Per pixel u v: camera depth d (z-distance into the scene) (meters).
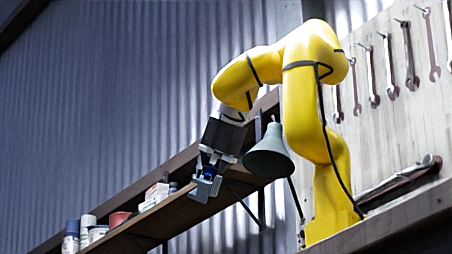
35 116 5.661
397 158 2.779
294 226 3.160
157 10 4.677
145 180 4.104
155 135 4.373
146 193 3.762
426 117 2.718
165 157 4.249
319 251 1.885
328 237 1.874
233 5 4.073
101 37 5.145
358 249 1.790
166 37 4.530
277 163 2.797
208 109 4.052
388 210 1.747
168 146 4.228
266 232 3.469
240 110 2.369
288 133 2.084
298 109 2.082
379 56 2.967
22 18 6.067
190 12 4.370
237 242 3.596
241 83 2.308
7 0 6.600
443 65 2.711
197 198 2.375
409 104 2.794
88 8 5.387
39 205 5.270
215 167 2.406
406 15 2.904
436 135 2.664
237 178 3.293
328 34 2.258
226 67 2.340
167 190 3.698
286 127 2.092
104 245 3.861
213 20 4.190
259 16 3.888
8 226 5.564
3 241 5.586
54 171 5.219
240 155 3.751
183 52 4.344
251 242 3.523
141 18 4.807
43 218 5.169
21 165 5.660
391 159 2.800
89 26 5.325
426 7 2.834
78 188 4.896
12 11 6.472
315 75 2.108
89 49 5.205
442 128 2.650
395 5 2.961
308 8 3.469
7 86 6.202
